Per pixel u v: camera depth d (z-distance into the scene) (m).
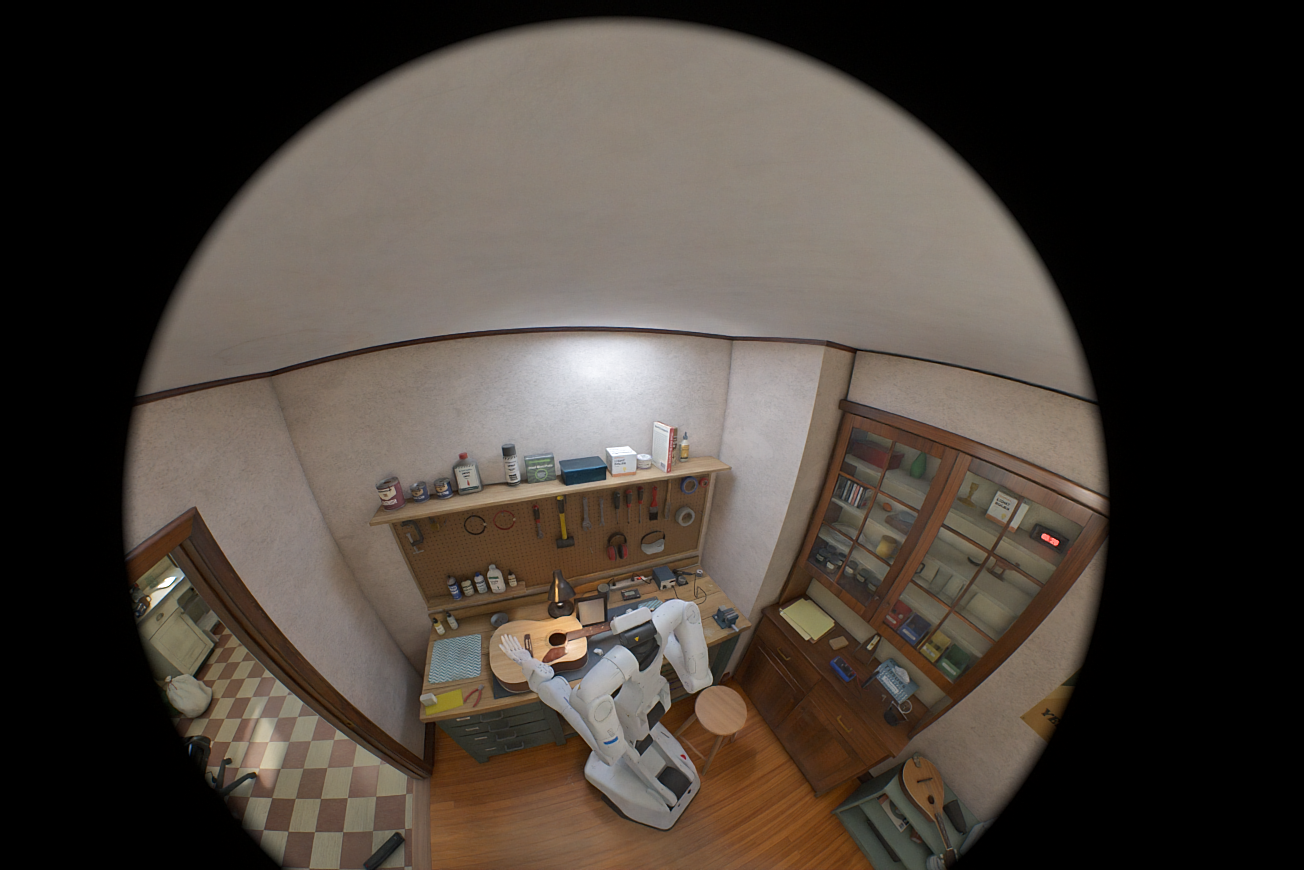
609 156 0.113
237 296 0.156
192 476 0.471
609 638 1.604
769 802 1.333
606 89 0.065
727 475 1.782
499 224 0.191
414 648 1.731
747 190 0.136
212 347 0.257
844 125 0.062
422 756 1.456
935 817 0.668
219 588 0.534
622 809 1.259
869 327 0.521
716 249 0.256
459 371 1.137
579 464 1.410
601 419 1.465
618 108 0.076
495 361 1.171
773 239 0.207
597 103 0.072
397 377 1.050
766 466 1.458
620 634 0.865
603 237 0.239
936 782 0.800
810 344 1.045
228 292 0.140
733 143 0.093
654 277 0.393
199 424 0.492
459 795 1.367
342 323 0.431
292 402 0.902
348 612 1.231
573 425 1.431
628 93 0.067
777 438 1.351
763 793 1.390
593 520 1.681
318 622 0.981
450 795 1.356
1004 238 0.080
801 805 1.275
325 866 0.768
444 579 1.527
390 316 0.485
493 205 0.158
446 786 1.402
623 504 1.699
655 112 0.078
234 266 0.111
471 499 1.263
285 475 0.916
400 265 0.237
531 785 1.488
